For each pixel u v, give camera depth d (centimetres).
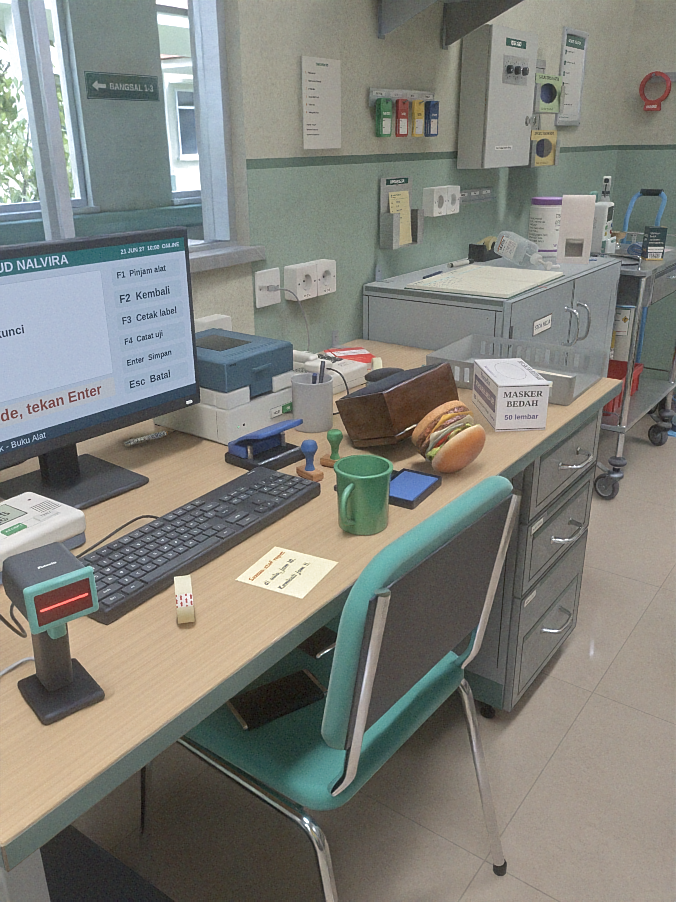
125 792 165.2
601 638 213.9
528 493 157.2
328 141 193.5
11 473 134.8
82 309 116.4
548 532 171.8
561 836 153.5
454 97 239.5
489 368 158.0
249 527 110.9
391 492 122.3
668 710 186.8
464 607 114.9
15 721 76.9
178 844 152.8
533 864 147.7
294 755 110.9
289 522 116.2
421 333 213.1
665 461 329.7
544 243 262.7
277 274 189.5
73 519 107.2
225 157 174.2
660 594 234.1
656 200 364.5
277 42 174.0
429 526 97.1
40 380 113.8
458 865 147.7
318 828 106.0
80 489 125.1
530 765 170.9
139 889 107.8
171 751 176.2
